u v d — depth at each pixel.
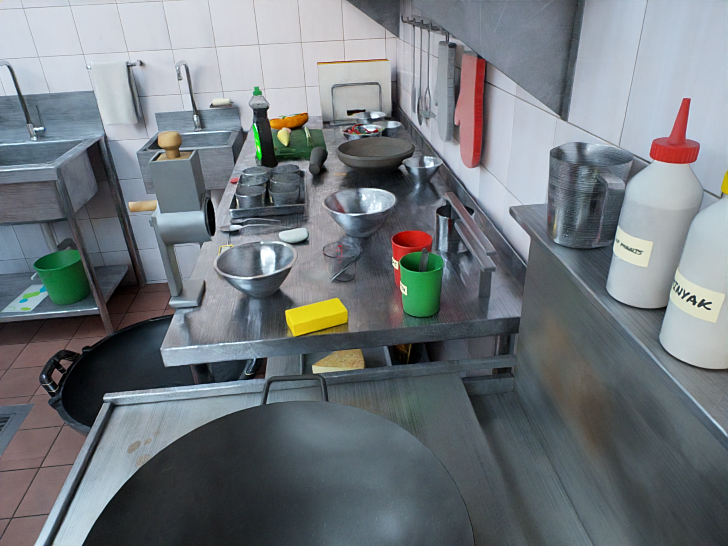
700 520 0.485
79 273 2.397
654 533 0.561
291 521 0.672
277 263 1.103
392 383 0.925
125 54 2.372
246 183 1.568
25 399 2.115
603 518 0.672
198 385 0.910
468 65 1.207
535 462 0.833
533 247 0.829
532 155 0.997
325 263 1.170
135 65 2.321
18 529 1.588
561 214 0.657
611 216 0.593
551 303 0.779
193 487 0.666
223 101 2.432
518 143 1.062
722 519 0.456
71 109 2.453
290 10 2.356
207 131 2.498
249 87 2.496
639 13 0.637
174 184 0.915
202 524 0.648
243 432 0.715
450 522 0.579
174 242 0.971
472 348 1.553
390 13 2.311
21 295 2.509
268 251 1.110
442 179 1.647
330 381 0.923
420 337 0.953
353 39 2.443
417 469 0.648
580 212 0.639
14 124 2.459
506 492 0.716
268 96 2.524
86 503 0.727
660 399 0.532
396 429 0.683
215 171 2.281
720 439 0.397
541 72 0.822
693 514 0.495
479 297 1.017
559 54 0.812
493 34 0.788
